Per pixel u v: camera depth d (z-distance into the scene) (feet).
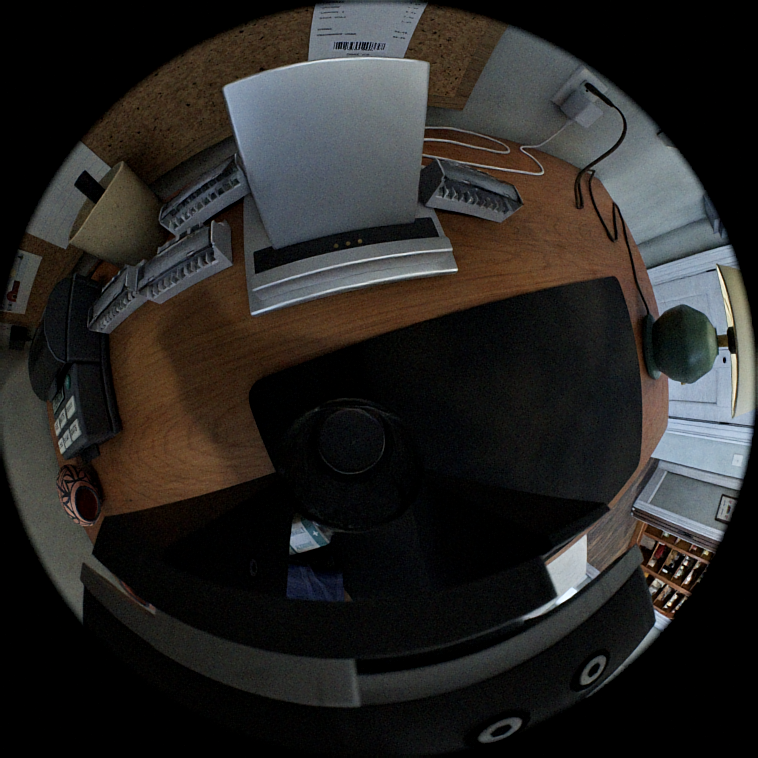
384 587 0.531
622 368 0.614
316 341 0.524
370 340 0.522
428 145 0.546
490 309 0.548
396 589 0.535
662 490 3.097
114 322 0.425
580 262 0.602
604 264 0.623
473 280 0.557
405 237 0.480
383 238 0.476
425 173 0.444
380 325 0.536
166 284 0.418
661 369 0.569
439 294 0.548
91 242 0.192
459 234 0.553
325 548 0.516
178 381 0.490
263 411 0.502
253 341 0.510
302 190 0.340
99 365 0.393
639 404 0.638
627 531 3.975
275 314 0.514
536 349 0.562
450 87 0.300
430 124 0.546
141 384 0.474
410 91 0.172
